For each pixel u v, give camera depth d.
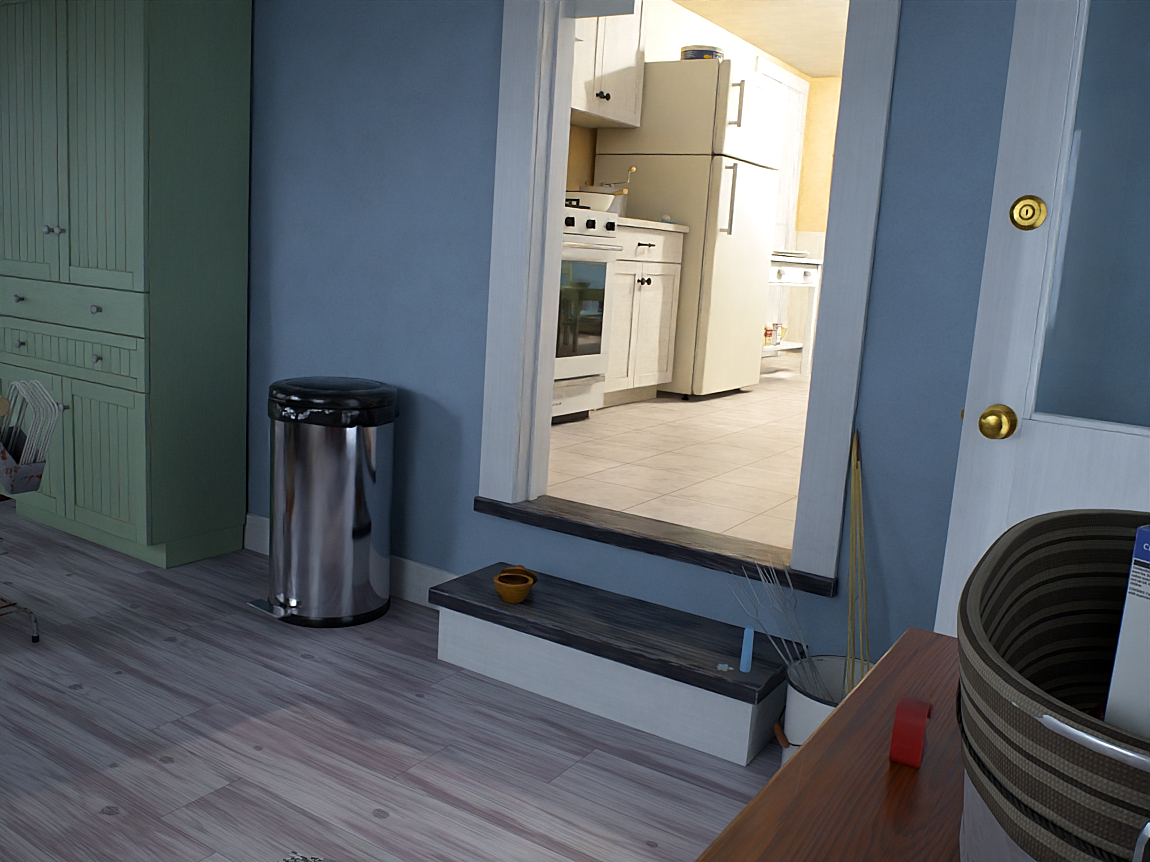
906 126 2.097
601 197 4.311
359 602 2.801
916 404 2.153
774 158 5.266
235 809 1.865
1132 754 0.382
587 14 2.638
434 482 2.934
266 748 2.098
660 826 1.908
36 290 3.257
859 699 0.776
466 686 2.465
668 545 2.488
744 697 2.111
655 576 2.561
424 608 2.974
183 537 3.187
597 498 2.889
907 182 2.109
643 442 3.808
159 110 2.886
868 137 2.123
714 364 5.008
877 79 2.098
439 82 2.755
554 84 2.613
